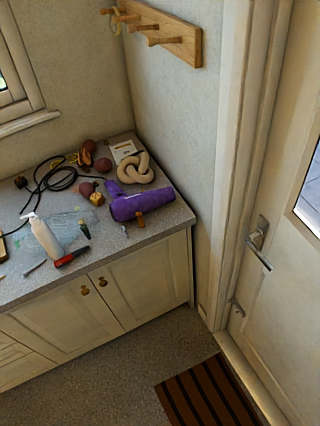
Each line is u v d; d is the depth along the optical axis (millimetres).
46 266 881
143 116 1139
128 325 1465
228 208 794
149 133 1162
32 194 1047
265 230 814
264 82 517
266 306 1064
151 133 1137
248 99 535
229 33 453
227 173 699
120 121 1254
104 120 1207
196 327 1701
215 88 597
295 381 1106
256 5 391
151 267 1178
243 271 1096
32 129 1051
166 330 1685
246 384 1509
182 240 1152
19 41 833
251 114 570
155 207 997
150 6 657
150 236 960
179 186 1101
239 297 1257
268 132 619
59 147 1179
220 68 547
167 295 1447
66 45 894
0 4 728
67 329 1180
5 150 1044
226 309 1409
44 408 1383
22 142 1064
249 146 641
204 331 1688
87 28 888
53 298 981
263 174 718
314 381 952
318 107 478
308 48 430
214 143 711
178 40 582
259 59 475
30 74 936
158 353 1604
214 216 880
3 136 984
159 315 1577
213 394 1473
